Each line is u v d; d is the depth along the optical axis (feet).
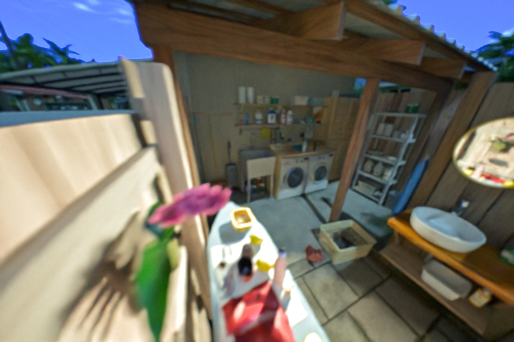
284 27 3.376
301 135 10.193
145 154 1.436
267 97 7.809
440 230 3.368
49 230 0.527
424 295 4.267
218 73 6.990
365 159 10.107
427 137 6.917
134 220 1.153
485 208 3.029
